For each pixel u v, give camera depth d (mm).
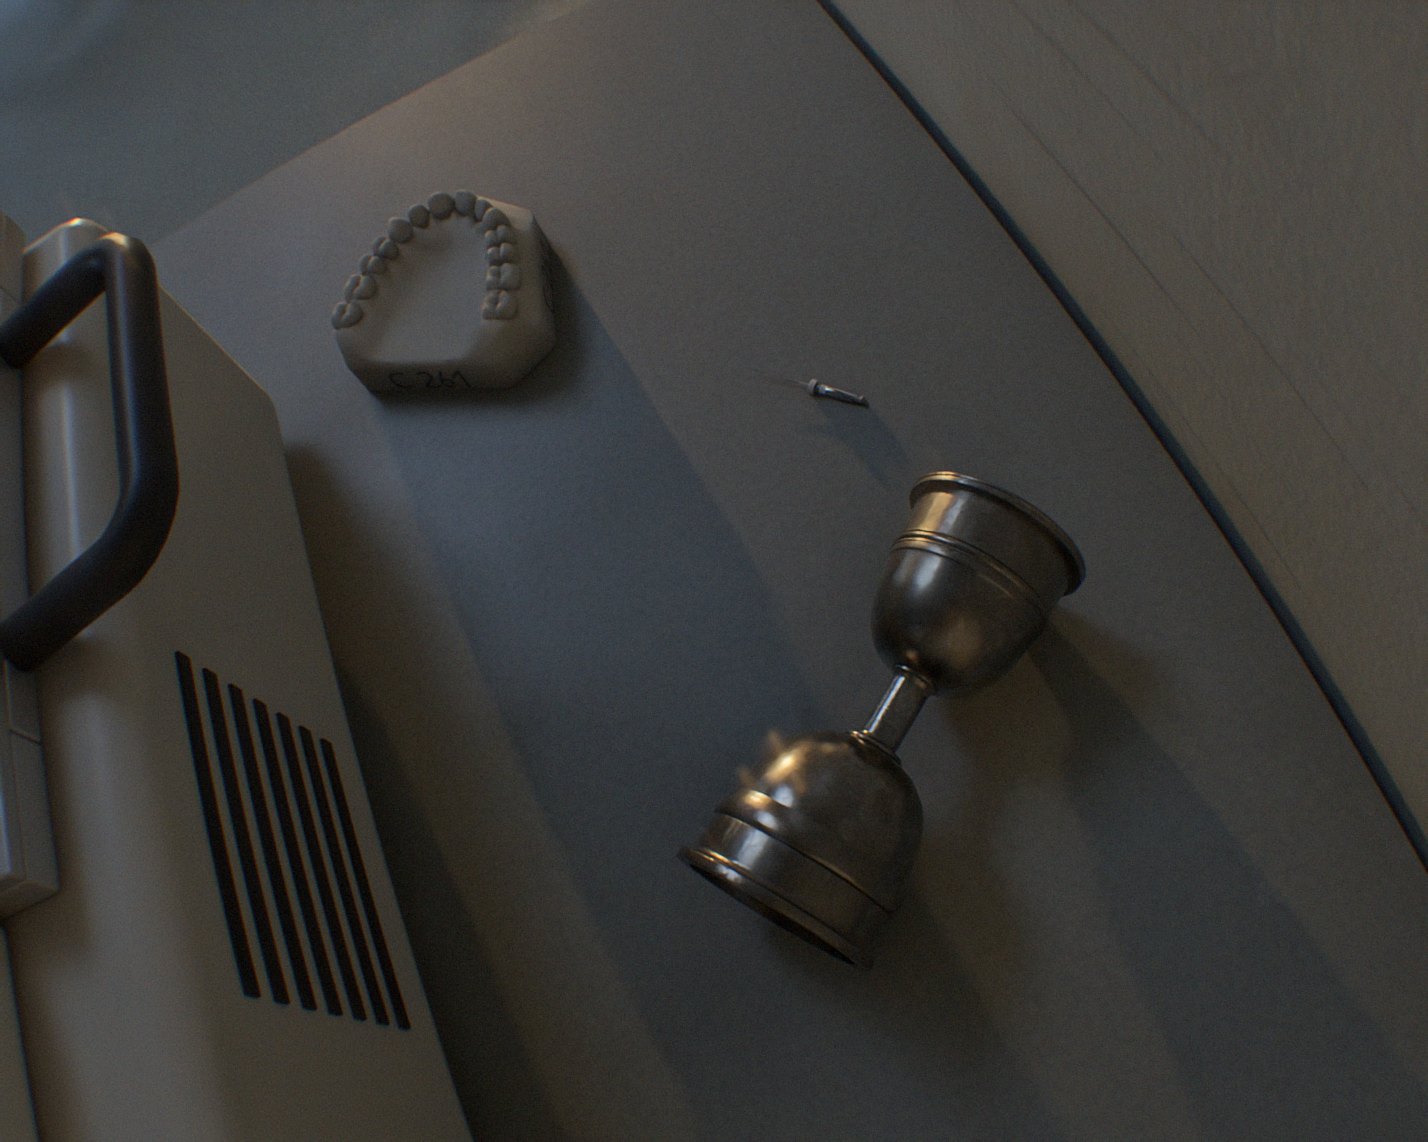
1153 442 285
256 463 311
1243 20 161
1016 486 290
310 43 1939
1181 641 263
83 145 2032
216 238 415
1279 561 255
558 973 269
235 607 260
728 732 283
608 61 396
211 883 198
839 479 304
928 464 299
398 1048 233
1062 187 277
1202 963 233
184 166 1885
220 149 1873
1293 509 235
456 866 287
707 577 302
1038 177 289
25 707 198
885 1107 238
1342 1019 219
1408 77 130
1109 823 251
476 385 345
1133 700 260
